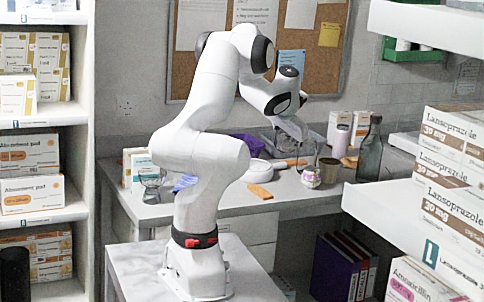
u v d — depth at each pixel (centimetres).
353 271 264.6
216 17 249.0
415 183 84.9
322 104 286.9
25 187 201.4
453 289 81.8
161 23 241.4
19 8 181.3
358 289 271.1
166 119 256.0
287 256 308.9
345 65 285.0
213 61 152.3
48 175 205.2
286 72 199.7
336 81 284.5
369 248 277.3
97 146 245.0
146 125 253.1
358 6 277.3
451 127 77.8
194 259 151.3
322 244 283.1
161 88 250.4
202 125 153.3
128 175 218.8
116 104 244.2
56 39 204.4
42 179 203.1
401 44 284.9
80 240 226.7
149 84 247.7
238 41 161.5
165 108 254.1
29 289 215.3
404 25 69.3
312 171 235.5
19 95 190.1
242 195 221.8
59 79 209.1
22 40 199.8
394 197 79.6
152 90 249.1
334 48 278.0
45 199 205.9
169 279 156.5
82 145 210.2
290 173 246.6
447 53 307.9
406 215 74.4
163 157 148.7
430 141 81.4
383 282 296.1
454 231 67.8
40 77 206.2
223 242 179.7
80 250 228.3
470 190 68.6
